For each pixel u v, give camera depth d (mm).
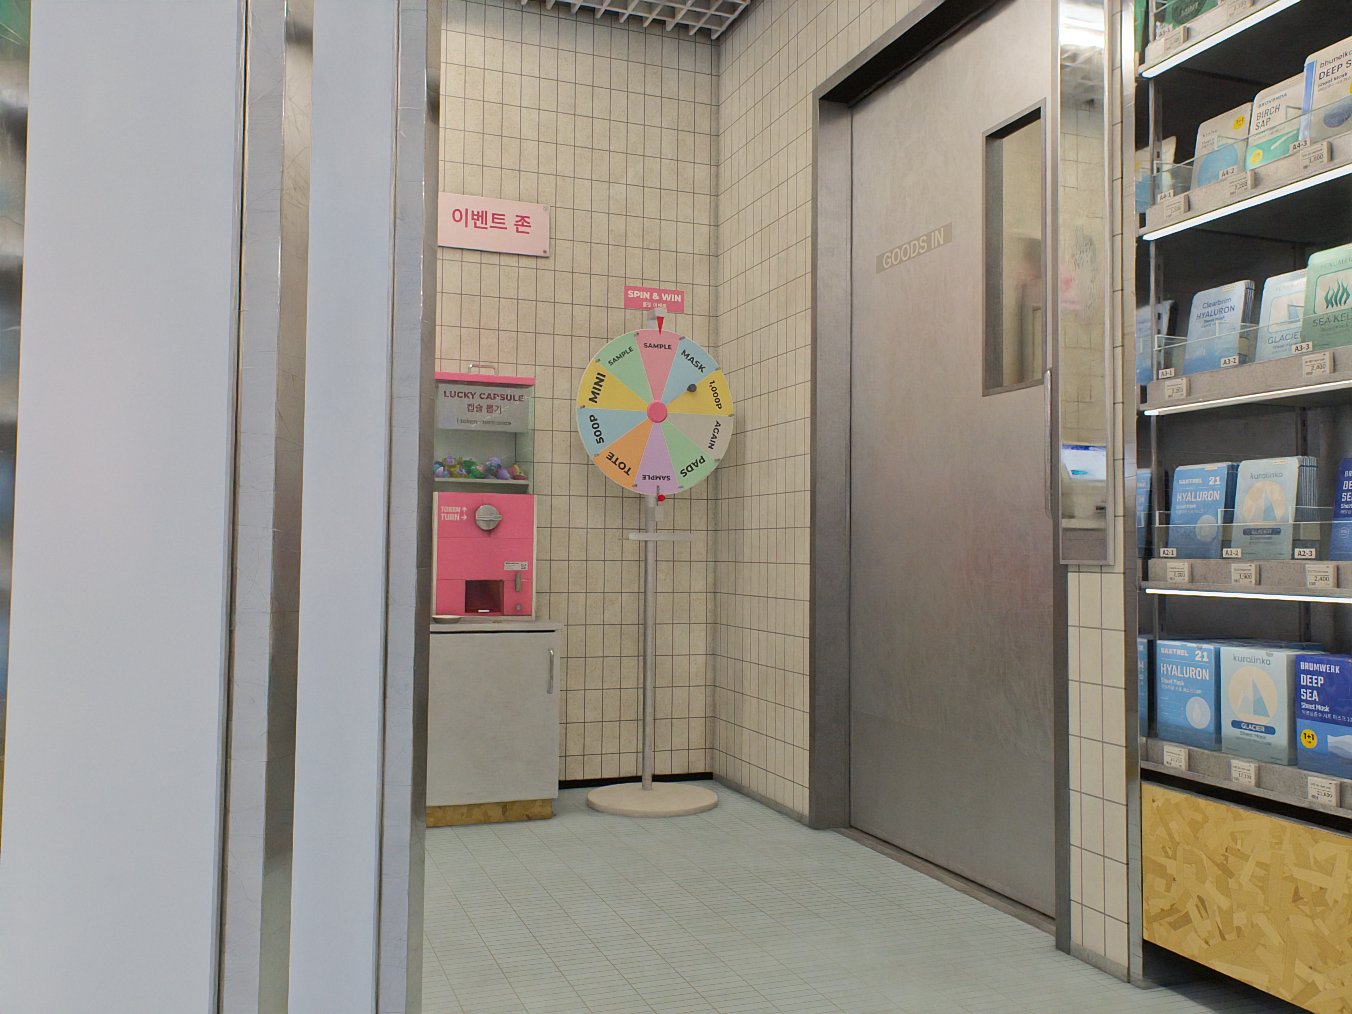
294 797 1072
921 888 2652
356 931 1232
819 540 3236
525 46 3763
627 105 3879
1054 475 2296
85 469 748
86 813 752
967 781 2718
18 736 685
